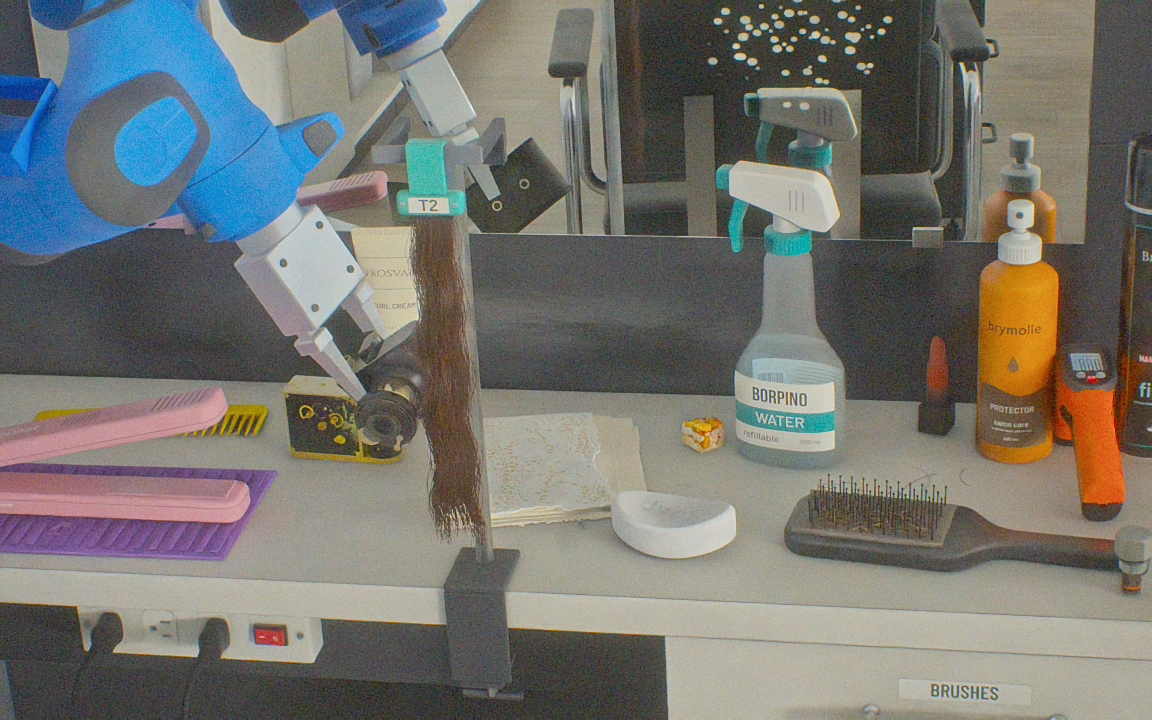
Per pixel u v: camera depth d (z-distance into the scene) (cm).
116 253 189.0
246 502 168.4
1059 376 167.2
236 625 177.8
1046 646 150.8
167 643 179.6
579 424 178.0
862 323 179.4
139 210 147.5
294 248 159.8
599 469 171.2
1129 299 165.2
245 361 191.1
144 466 177.1
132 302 190.7
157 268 188.9
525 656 177.8
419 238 142.9
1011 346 166.1
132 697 208.2
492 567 158.7
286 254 159.2
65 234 150.3
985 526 158.4
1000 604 151.8
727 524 158.4
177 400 165.6
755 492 168.3
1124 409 168.8
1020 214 163.6
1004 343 166.2
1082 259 173.9
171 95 149.2
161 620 179.2
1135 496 164.6
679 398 184.0
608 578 157.7
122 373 193.8
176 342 191.6
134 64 149.6
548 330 184.7
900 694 155.1
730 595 154.7
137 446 181.1
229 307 189.2
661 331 182.9
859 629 152.8
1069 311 175.9
